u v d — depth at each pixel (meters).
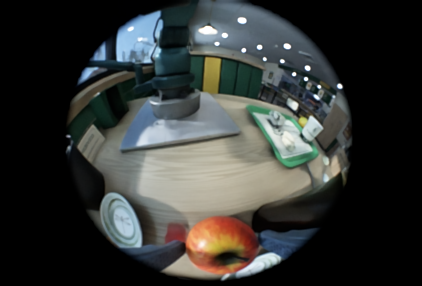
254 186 0.113
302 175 0.119
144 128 0.162
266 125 0.235
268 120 0.262
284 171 0.131
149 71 0.477
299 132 0.255
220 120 0.204
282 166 0.140
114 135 0.150
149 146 0.140
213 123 0.192
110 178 0.078
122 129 0.169
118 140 0.142
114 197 0.052
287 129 0.246
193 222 0.073
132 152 0.130
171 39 0.076
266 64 4.175
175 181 0.111
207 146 0.162
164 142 0.145
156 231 0.052
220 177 0.123
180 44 0.096
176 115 0.184
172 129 0.167
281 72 3.531
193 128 0.174
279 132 0.221
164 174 0.115
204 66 0.600
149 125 0.170
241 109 0.294
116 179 0.083
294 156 0.158
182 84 0.153
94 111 0.093
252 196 0.102
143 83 0.162
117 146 0.130
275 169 0.135
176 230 0.061
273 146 0.152
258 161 0.147
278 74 3.722
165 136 0.152
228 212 0.086
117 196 0.053
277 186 0.110
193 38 2.200
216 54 0.505
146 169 0.114
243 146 0.170
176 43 0.090
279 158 0.132
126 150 0.124
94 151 0.087
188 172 0.124
